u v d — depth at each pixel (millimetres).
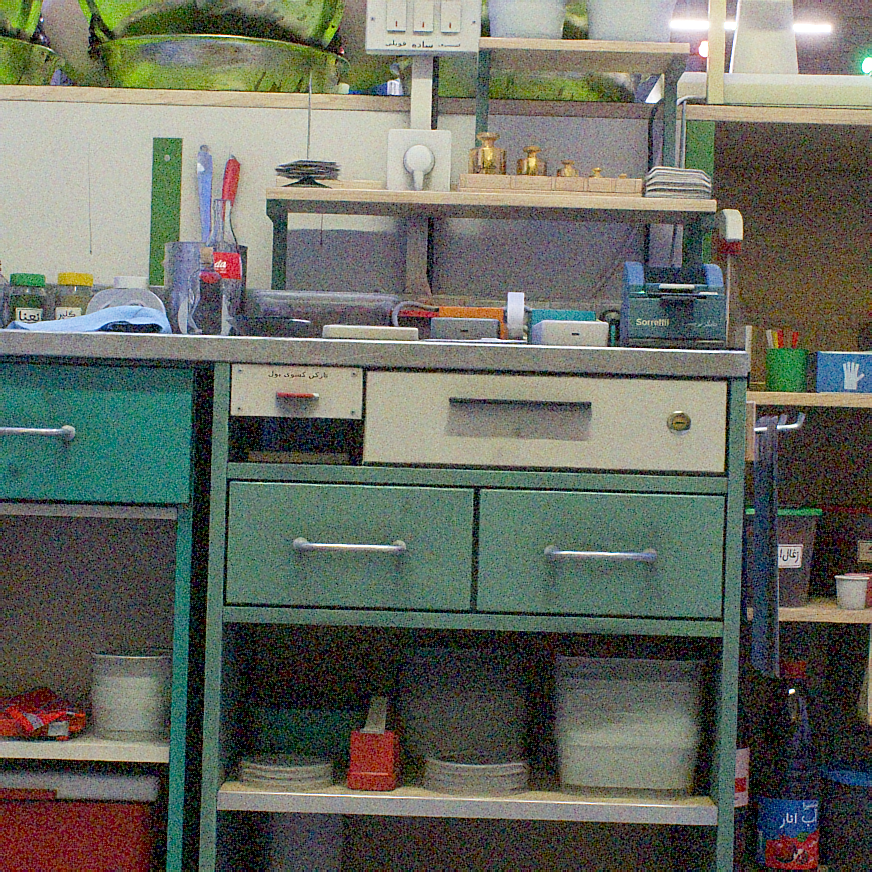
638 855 2699
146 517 2302
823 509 3018
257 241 2765
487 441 2266
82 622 2690
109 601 2690
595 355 2261
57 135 2767
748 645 3185
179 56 2829
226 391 2268
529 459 2266
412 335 2283
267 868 2548
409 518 2266
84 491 2282
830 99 2814
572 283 2761
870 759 3033
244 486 2267
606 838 2700
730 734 2262
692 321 2309
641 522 2264
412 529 2266
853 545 2999
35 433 2243
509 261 2762
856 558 2999
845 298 3206
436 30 2695
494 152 2590
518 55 2610
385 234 2764
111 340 2265
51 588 2691
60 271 2767
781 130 2825
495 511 2265
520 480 2267
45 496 2283
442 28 2690
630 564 2264
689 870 2498
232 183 2726
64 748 2309
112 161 2767
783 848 2839
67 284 2606
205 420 2397
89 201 2767
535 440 2266
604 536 2264
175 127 2766
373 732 2307
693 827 2473
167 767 2443
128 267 2766
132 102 2767
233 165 2740
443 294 2702
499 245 2762
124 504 2340
